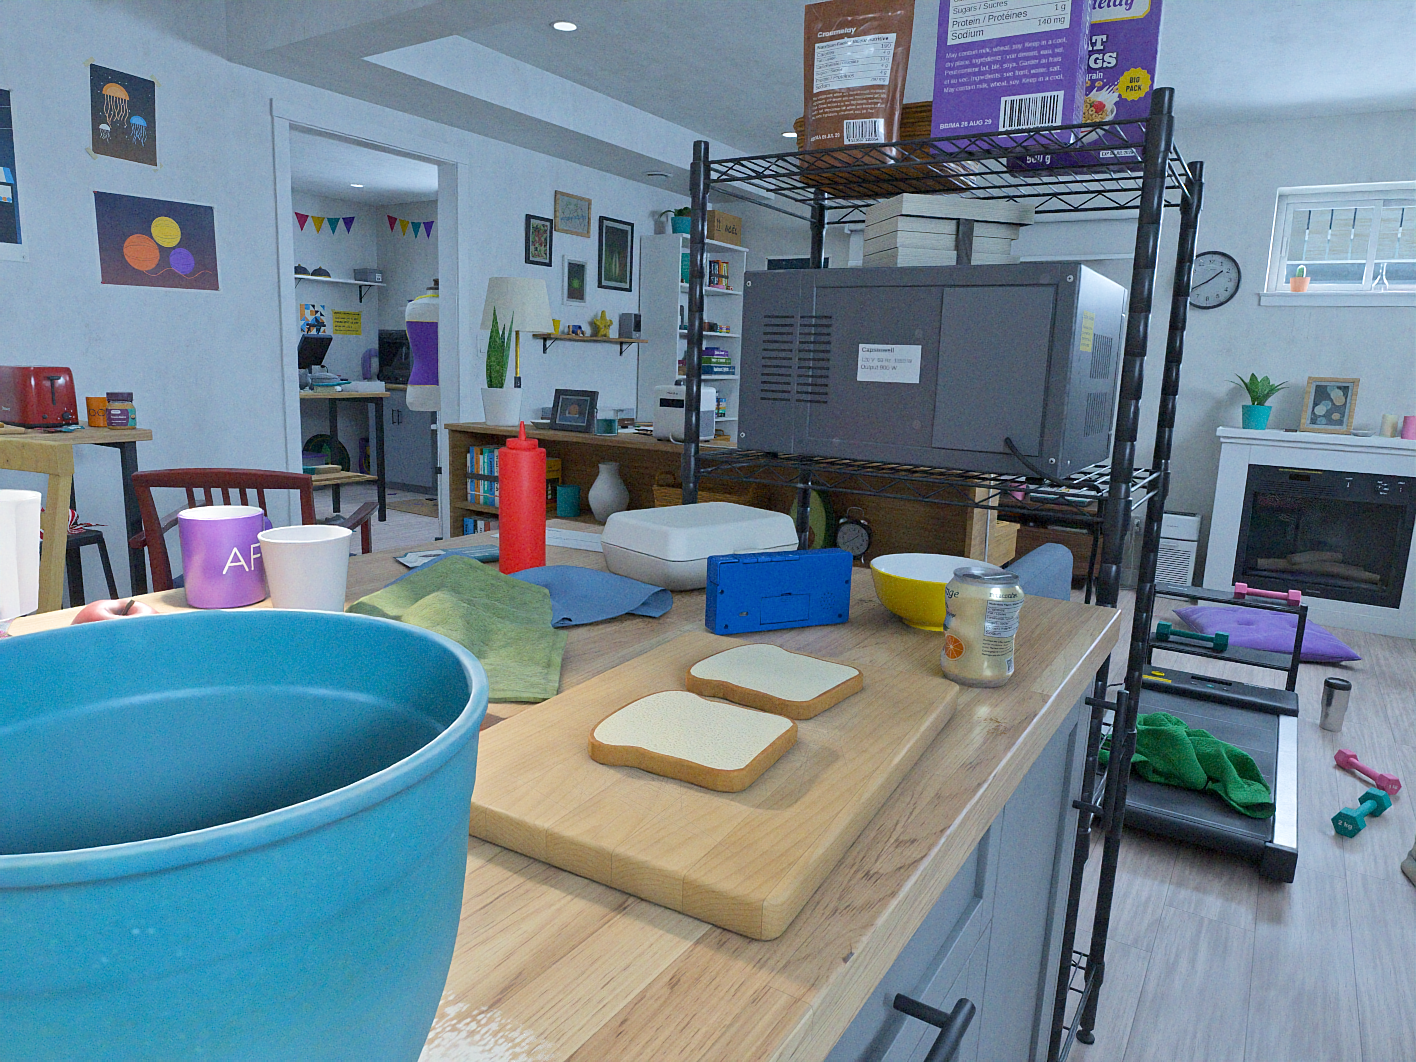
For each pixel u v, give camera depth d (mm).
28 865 173
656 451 3027
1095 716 1138
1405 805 2558
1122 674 3631
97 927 182
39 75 2964
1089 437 1281
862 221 1653
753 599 903
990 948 772
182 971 192
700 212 1355
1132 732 1500
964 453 1209
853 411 1289
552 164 5016
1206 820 2252
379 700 338
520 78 4083
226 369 3633
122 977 186
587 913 442
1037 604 1064
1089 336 1189
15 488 3065
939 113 1231
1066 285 1111
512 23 3607
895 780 578
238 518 921
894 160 1184
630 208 5630
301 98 3746
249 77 3553
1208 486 4916
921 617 922
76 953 182
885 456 1270
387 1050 242
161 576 2622
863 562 2507
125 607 711
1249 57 3658
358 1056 231
